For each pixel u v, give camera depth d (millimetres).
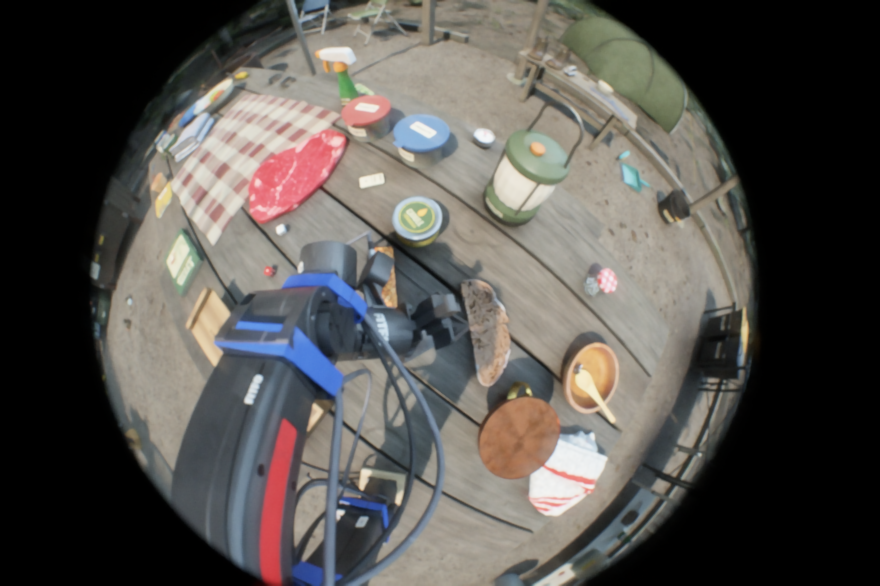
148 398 955
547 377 379
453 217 431
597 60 1510
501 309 384
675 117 1247
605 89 944
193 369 1051
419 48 1639
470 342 390
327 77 945
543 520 314
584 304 416
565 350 388
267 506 56
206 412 70
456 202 437
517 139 275
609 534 670
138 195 1371
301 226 426
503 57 1640
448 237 424
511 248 422
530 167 270
